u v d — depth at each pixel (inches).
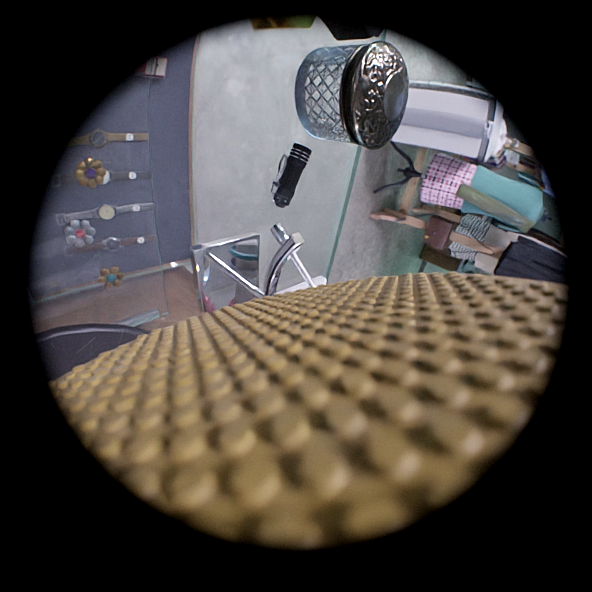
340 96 6.51
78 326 5.94
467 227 85.46
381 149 78.78
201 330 2.15
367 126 6.89
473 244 80.46
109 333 6.52
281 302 2.86
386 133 7.61
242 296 10.12
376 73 5.90
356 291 2.47
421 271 217.50
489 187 62.72
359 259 107.80
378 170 83.76
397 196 106.30
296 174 8.64
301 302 2.45
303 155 8.33
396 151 86.87
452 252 91.56
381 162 82.71
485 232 81.37
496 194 61.95
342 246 90.59
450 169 68.06
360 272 115.96
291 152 8.41
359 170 75.28
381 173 86.30
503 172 151.59
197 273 8.00
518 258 66.14
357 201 83.23
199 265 7.90
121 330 6.81
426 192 75.09
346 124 7.22
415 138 56.39
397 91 6.70
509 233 74.16
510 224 62.81
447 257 176.46
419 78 74.91
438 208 135.30
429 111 49.82
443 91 45.25
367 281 2.93
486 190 63.40
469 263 180.44
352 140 7.82
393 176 94.42
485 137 45.42
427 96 48.30
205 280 8.36
